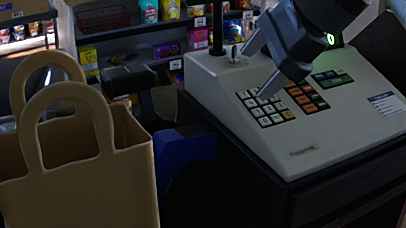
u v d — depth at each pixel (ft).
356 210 2.496
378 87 2.841
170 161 2.495
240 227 2.409
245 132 2.478
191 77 3.009
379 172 2.492
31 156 1.466
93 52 7.792
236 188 2.658
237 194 2.677
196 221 2.461
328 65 2.953
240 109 2.500
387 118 2.599
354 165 2.749
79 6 8.252
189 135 2.533
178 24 8.253
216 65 2.825
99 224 1.749
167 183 2.551
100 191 1.682
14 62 6.127
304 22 1.747
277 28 1.874
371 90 2.802
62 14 7.823
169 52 8.811
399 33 3.167
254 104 2.521
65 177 1.575
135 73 2.846
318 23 1.688
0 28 6.492
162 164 2.469
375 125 2.533
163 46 8.688
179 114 3.273
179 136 2.505
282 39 1.838
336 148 2.347
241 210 2.541
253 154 2.443
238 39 9.458
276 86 1.949
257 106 2.531
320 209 2.332
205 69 2.787
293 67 1.796
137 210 1.820
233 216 2.495
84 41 7.513
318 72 2.872
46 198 1.568
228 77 2.697
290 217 2.245
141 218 1.850
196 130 2.607
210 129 2.631
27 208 1.542
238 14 8.772
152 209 1.852
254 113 2.465
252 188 2.463
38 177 1.514
